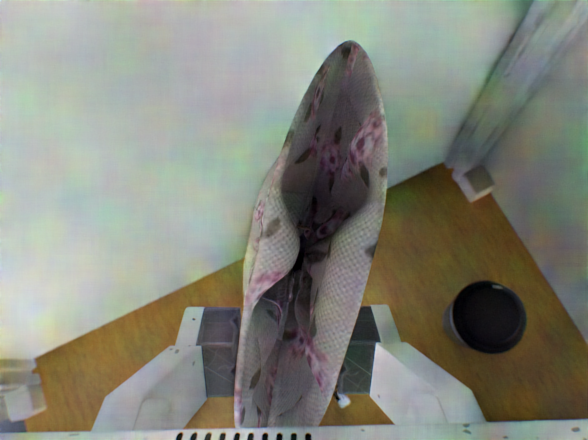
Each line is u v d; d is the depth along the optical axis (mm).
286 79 268
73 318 477
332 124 140
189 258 472
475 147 479
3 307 375
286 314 150
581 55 334
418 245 547
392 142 435
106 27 182
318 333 106
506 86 395
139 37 193
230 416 509
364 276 98
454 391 98
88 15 173
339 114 136
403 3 253
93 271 391
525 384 497
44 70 187
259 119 294
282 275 103
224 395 120
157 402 94
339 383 120
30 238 298
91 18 175
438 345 514
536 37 335
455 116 448
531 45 343
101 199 294
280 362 141
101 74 202
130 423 90
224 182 352
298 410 118
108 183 282
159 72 217
